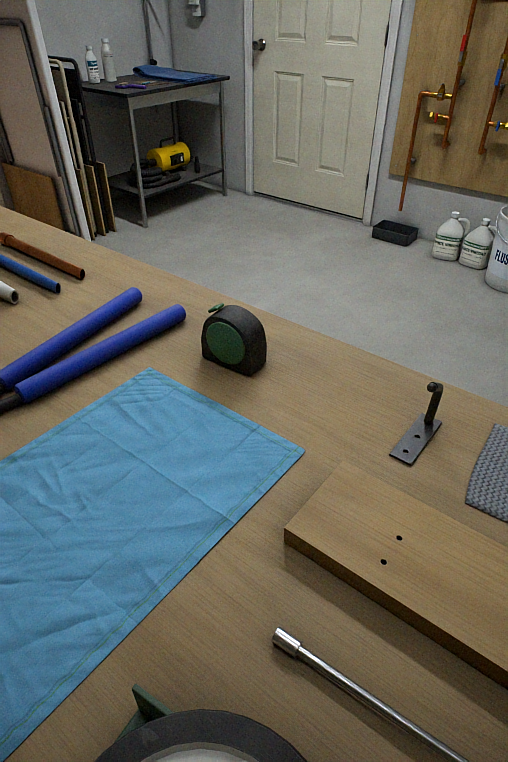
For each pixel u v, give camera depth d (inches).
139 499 17.35
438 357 85.52
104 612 14.26
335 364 23.57
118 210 140.78
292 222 133.68
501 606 13.65
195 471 18.33
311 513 16.05
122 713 12.32
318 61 119.85
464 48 97.65
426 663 13.22
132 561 15.52
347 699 12.56
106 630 13.86
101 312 25.60
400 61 108.93
